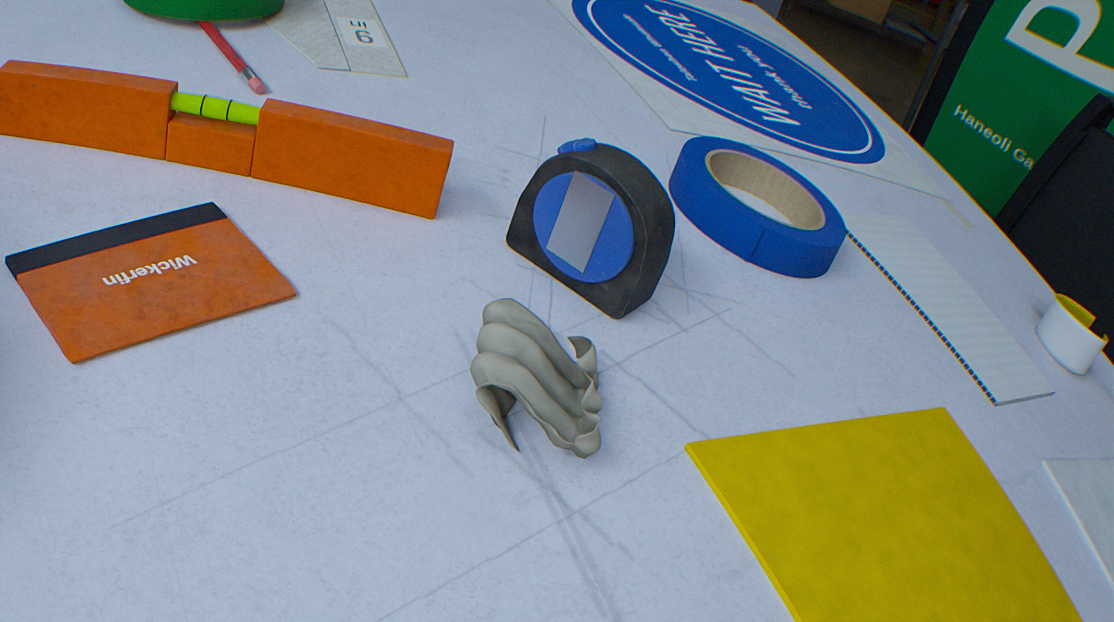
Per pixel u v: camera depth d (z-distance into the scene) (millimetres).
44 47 544
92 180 455
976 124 1836
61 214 435
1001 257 627
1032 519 423
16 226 425
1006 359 511
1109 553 419
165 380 377
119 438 356
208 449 359
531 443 386
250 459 359
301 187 471
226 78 538
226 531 338
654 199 409
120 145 468
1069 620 378
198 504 343
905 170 675
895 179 652
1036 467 453
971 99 1800
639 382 420
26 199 439
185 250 420
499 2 698
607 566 353
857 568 370
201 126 456
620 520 368
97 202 444
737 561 365
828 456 410
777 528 376
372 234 456
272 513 345
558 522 363
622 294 432
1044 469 454
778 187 547
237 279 413
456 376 403
